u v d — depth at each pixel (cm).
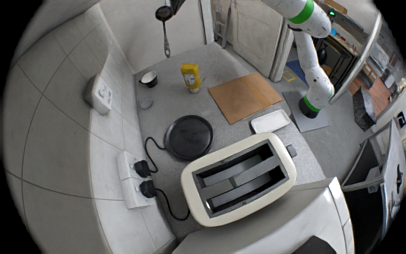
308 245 9.4
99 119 27.2
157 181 44.0
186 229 35.4
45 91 9.2
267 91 56.7
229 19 174.6
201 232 30.1
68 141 14.3
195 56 75.2
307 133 135.9
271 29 117.7
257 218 22.6
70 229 6.4
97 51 31.5
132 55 71.9
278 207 21.9
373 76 119.7
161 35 70.2
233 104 54.7
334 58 156.3
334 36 105.4
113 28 49.1
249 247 12.5
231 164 31.9
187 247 20.4
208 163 26.7
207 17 69.4
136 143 45.7
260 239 13.1
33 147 5.7
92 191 15.7
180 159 47.2
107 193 19.5
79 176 14.2
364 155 83.2
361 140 112.5
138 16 51.5
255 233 15.9
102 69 34.4
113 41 49.4
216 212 22.1
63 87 14.6
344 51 122.6
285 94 73.0
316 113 59.8
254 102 54.2
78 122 18.5
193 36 80.7
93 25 27.4
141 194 27.1
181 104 58.5
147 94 64.4
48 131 9.6
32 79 5.3
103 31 37.2
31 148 5.2
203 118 51.3
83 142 18.6
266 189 22.8
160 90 64.4
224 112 53.6
